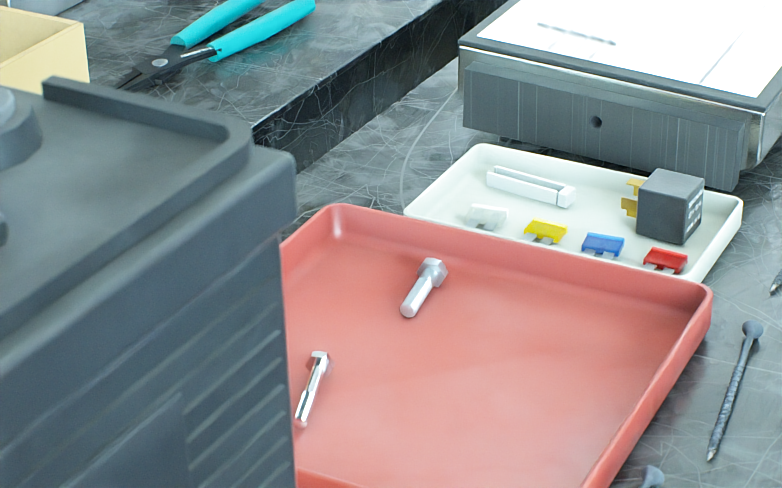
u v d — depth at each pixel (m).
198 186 0.434
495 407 0.701
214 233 0.434
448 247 0.804
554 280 0.783
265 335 0.476
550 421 0.691
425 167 0.904
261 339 0.474
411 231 0.810
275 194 0.457
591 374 0.721
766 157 0.906
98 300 0.398
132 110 0.476
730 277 0.795
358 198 0.874
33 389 0.382
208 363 0.449
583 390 0.710
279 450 0.495
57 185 0.448
